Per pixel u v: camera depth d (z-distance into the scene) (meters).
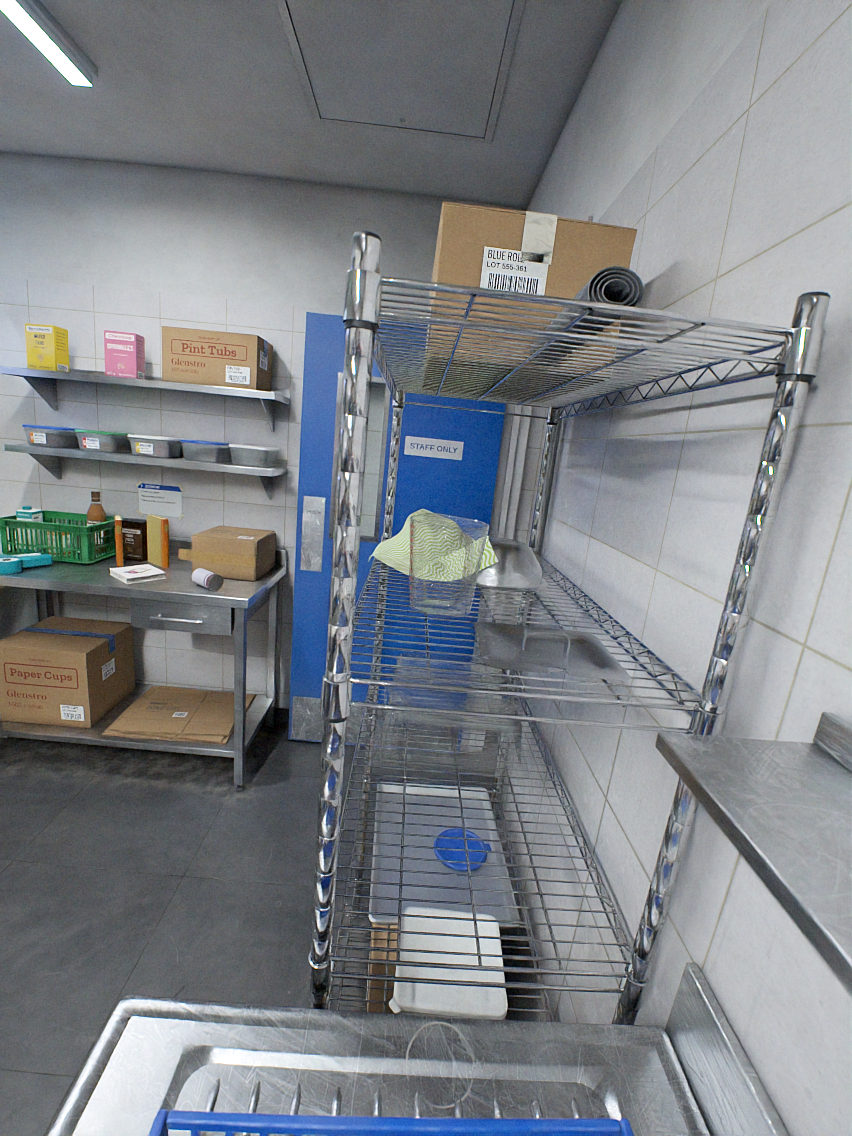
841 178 0.455
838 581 0.426
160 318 2.234
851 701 0.402
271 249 2.176
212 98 1.618
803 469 0.477
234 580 2.162
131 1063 0.492
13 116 1.796
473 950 0.858
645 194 0.906
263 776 2.297
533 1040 0.553
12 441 2.349
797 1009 0.418
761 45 0.589
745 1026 0.474
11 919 1.504
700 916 0.563
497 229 0.743
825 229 0.471
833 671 0.422
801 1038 0.410
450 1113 0.487
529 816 1.274
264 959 1.483
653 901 0.586
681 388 0.722
